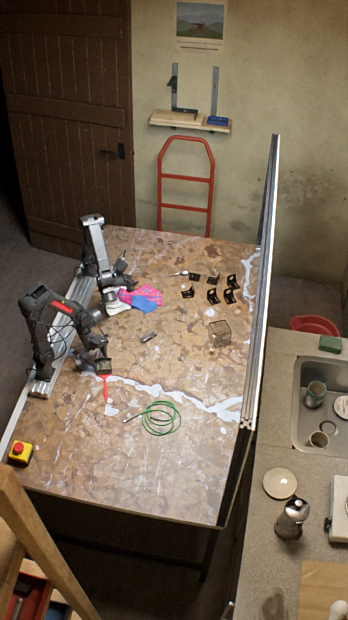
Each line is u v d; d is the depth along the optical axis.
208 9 2.474
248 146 3.064
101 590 2.231
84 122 2.931
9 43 2.700
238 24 2.510
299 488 1.692
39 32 2.565
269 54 2.606
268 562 1.510
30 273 3.722
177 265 2.555
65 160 3.194
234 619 1.382
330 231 3.399
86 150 3.076
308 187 3.190
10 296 3.554
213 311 2.347
